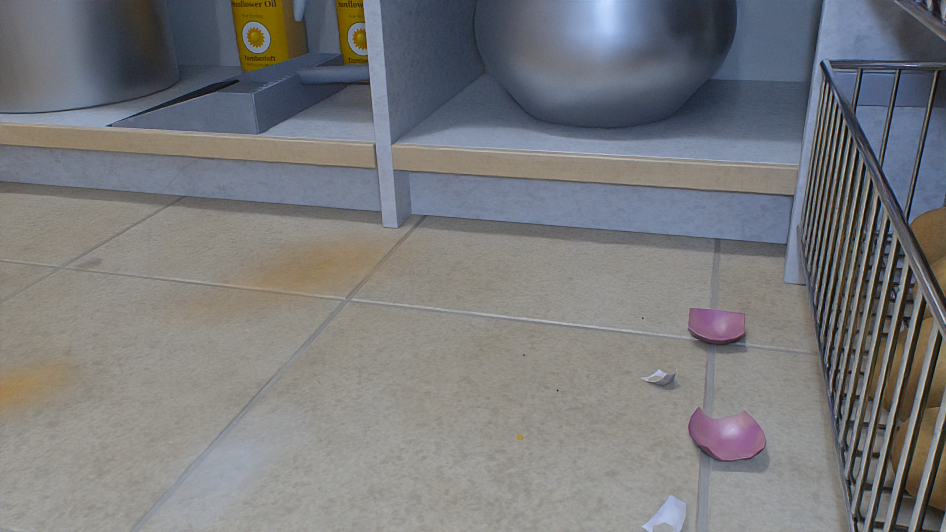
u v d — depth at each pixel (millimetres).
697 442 540
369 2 819
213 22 1302
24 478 543
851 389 422
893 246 358
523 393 614
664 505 486
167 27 1177
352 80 993
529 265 821
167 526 497
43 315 758
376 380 637
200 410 608
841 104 534
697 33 821
